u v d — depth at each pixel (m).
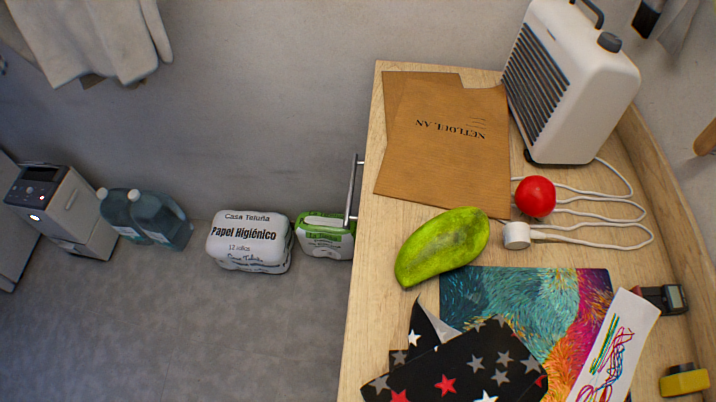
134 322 1.193
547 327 0.373
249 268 1.269
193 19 0.664
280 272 1.290
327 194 1.205
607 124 0.426
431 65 0.697
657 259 0.417
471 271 0.423
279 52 0.735
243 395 1.054
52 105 0.908
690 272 0.364
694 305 0.345
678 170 0.424
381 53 0.716
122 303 1.238
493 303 0.397
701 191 0.371
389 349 0.373
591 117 0.417
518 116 0.539
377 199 0.496
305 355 1.144
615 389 0.316
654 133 0.486
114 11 0.445
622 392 0.312
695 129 0.383
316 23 0.666
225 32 0.693
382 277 0.426
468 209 0.416
